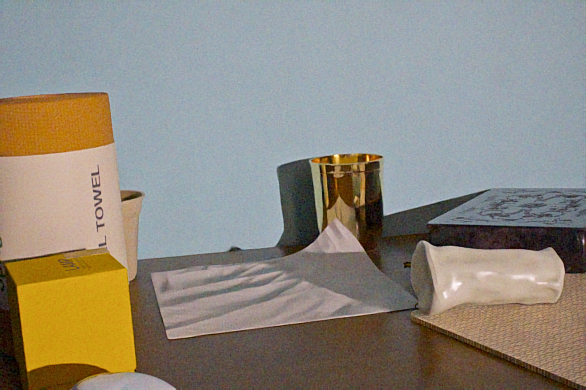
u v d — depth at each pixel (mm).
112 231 700
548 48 1026
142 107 972
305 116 999
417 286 730
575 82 1037
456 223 863
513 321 695
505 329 678
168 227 998
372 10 990
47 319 571
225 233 1008
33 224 664
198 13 964
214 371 641
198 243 1005
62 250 671
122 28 955
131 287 877
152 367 657
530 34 1020
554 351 627
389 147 1018
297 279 864
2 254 675
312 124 1002
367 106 1007
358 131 1010
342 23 988
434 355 645
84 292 578
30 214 662
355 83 1001
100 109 686
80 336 581
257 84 985
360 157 983
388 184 1025
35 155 655
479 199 977
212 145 989
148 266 956
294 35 982
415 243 982
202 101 980
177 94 975
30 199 660
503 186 1046
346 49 993
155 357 677
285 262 931
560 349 630
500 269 706
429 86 1013
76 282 575
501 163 1041
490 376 600
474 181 1040
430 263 696
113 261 608
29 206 661
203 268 925
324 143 1007
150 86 969
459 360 632
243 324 739
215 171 995
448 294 692
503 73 1023
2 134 655
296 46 985
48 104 654
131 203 878
